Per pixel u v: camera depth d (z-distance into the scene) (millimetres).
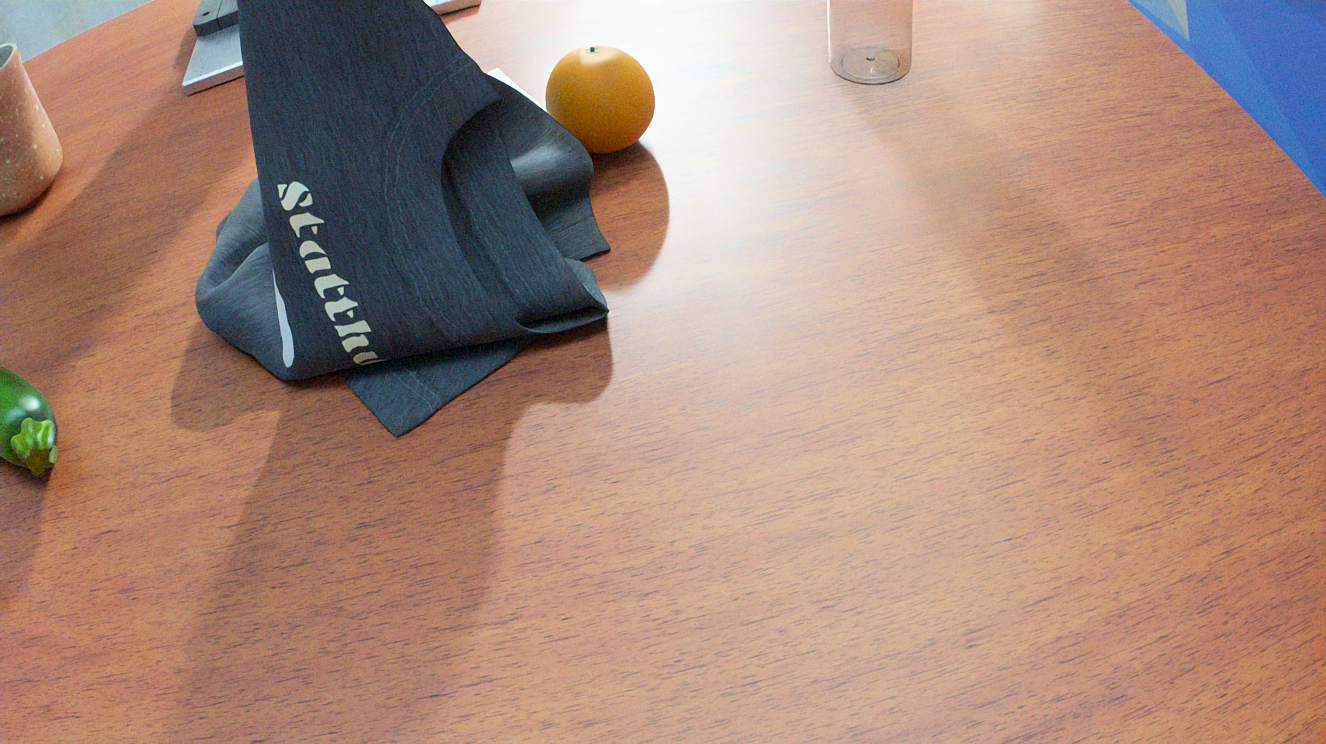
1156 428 327
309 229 351
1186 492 309
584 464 349
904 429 342
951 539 312
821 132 456
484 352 387
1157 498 309
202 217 481
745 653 296
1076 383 345
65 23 1010
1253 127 430
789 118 466
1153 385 339
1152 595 287
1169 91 454
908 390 353
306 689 303
